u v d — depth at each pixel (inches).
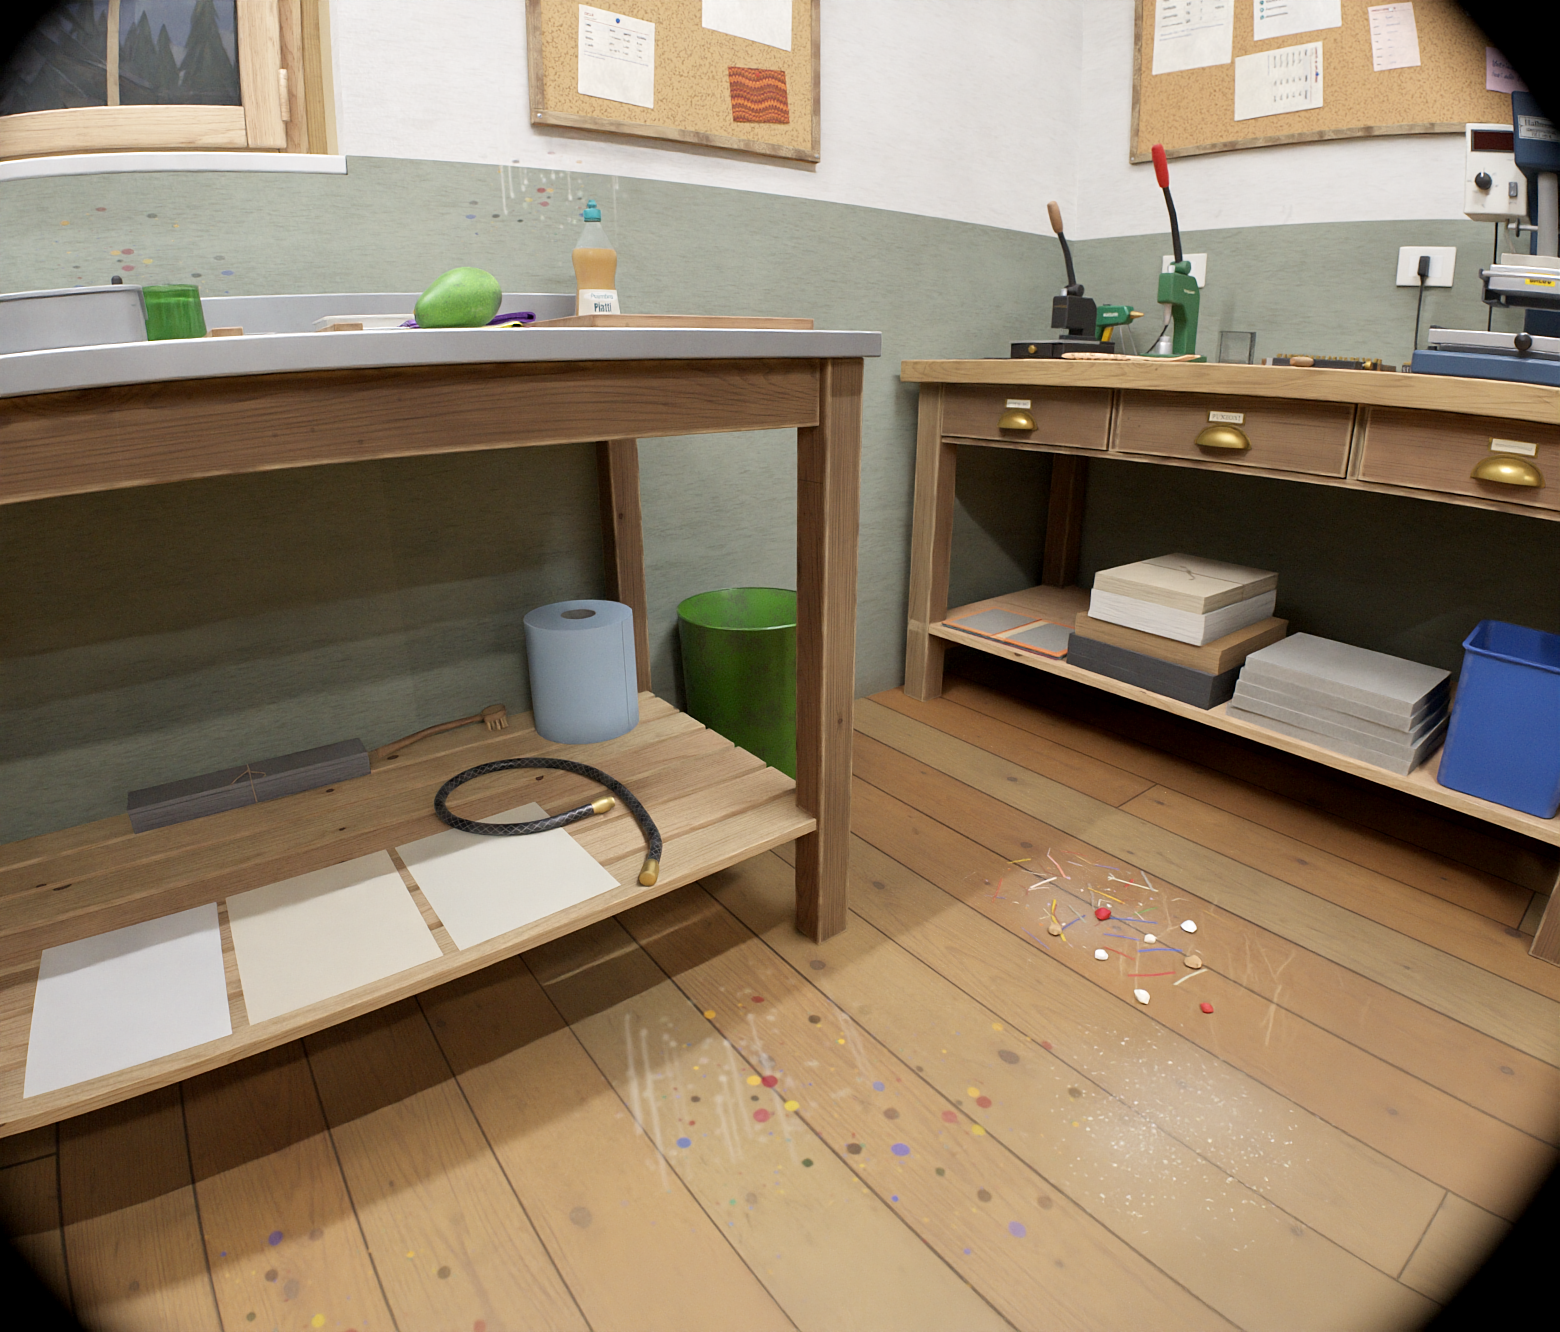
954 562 88.94
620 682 56.60
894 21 66.47
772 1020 43.68
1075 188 85.32
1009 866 56.83
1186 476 83.18
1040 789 67.02
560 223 55.32
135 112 42.68
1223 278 75.52
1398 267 62.84
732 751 55.15
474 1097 38.68
